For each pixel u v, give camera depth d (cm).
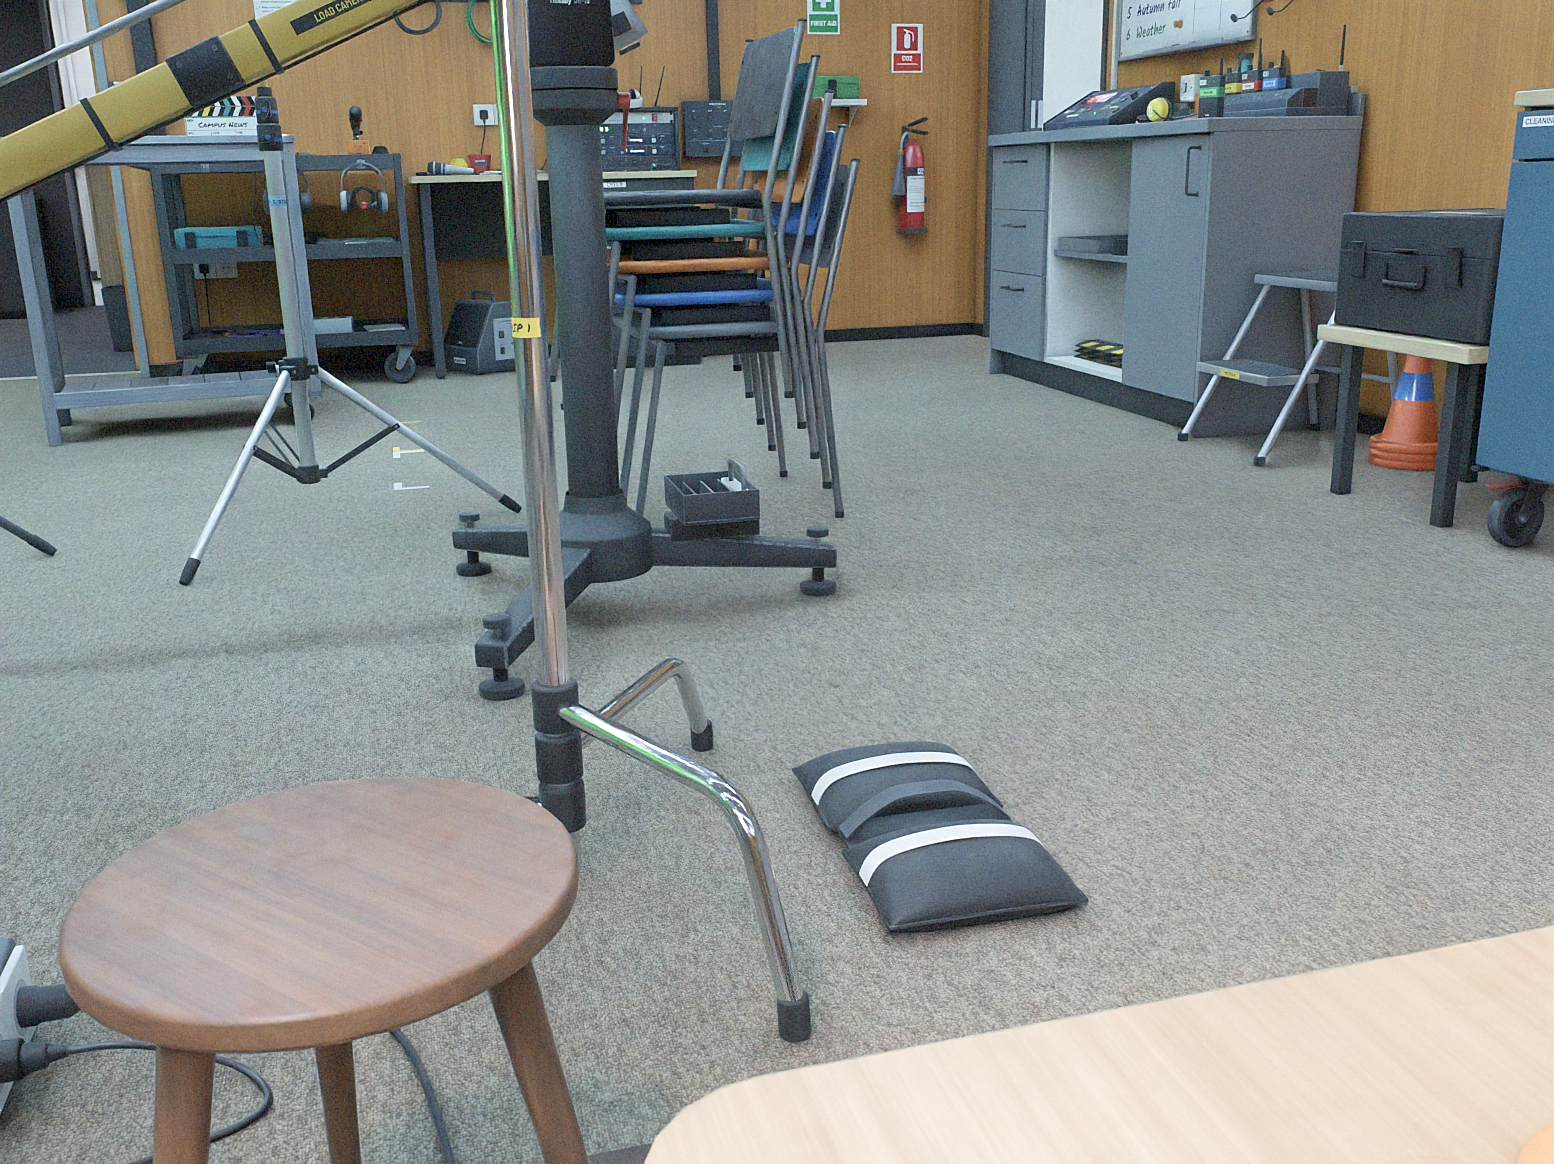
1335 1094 53.7
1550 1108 52.6
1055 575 273.6
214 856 87.5
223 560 298.6
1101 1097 53.8
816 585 264.0
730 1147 51.5
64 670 232.3
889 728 200.1
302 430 315.7
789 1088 54.8
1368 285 317.3
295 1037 70.7
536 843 88.2
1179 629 240.1
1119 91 505.6
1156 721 200.5
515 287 139.1
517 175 135.9
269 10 562.9
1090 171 487.1
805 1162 50.7
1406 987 60.5
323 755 195.2
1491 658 222.7
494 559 294.5
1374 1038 57.1
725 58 615.4
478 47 587.6
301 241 449.2
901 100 641.0
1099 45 853.5
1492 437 282.0
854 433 428.0
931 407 472.0
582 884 157.8
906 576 275.2
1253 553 285.9
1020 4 628.8
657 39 605.7
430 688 220.1
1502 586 260.1
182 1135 77.0
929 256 664.0
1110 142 486.3
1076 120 502.9
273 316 593.8
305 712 211.3
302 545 309.5
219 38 213.4
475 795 95.4
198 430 459.7
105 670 231.8
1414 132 378.5
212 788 185.3
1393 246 308.2
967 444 406.7
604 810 176.2
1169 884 154.9
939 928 145.4
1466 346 287.1
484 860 86.2
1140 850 162.7
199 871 85.6
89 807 180.4
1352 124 395.0
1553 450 267.2
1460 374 293.5
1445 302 294.5
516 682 216.6
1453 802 173.1
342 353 605.1
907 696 212.2
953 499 338.9
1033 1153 50.9
